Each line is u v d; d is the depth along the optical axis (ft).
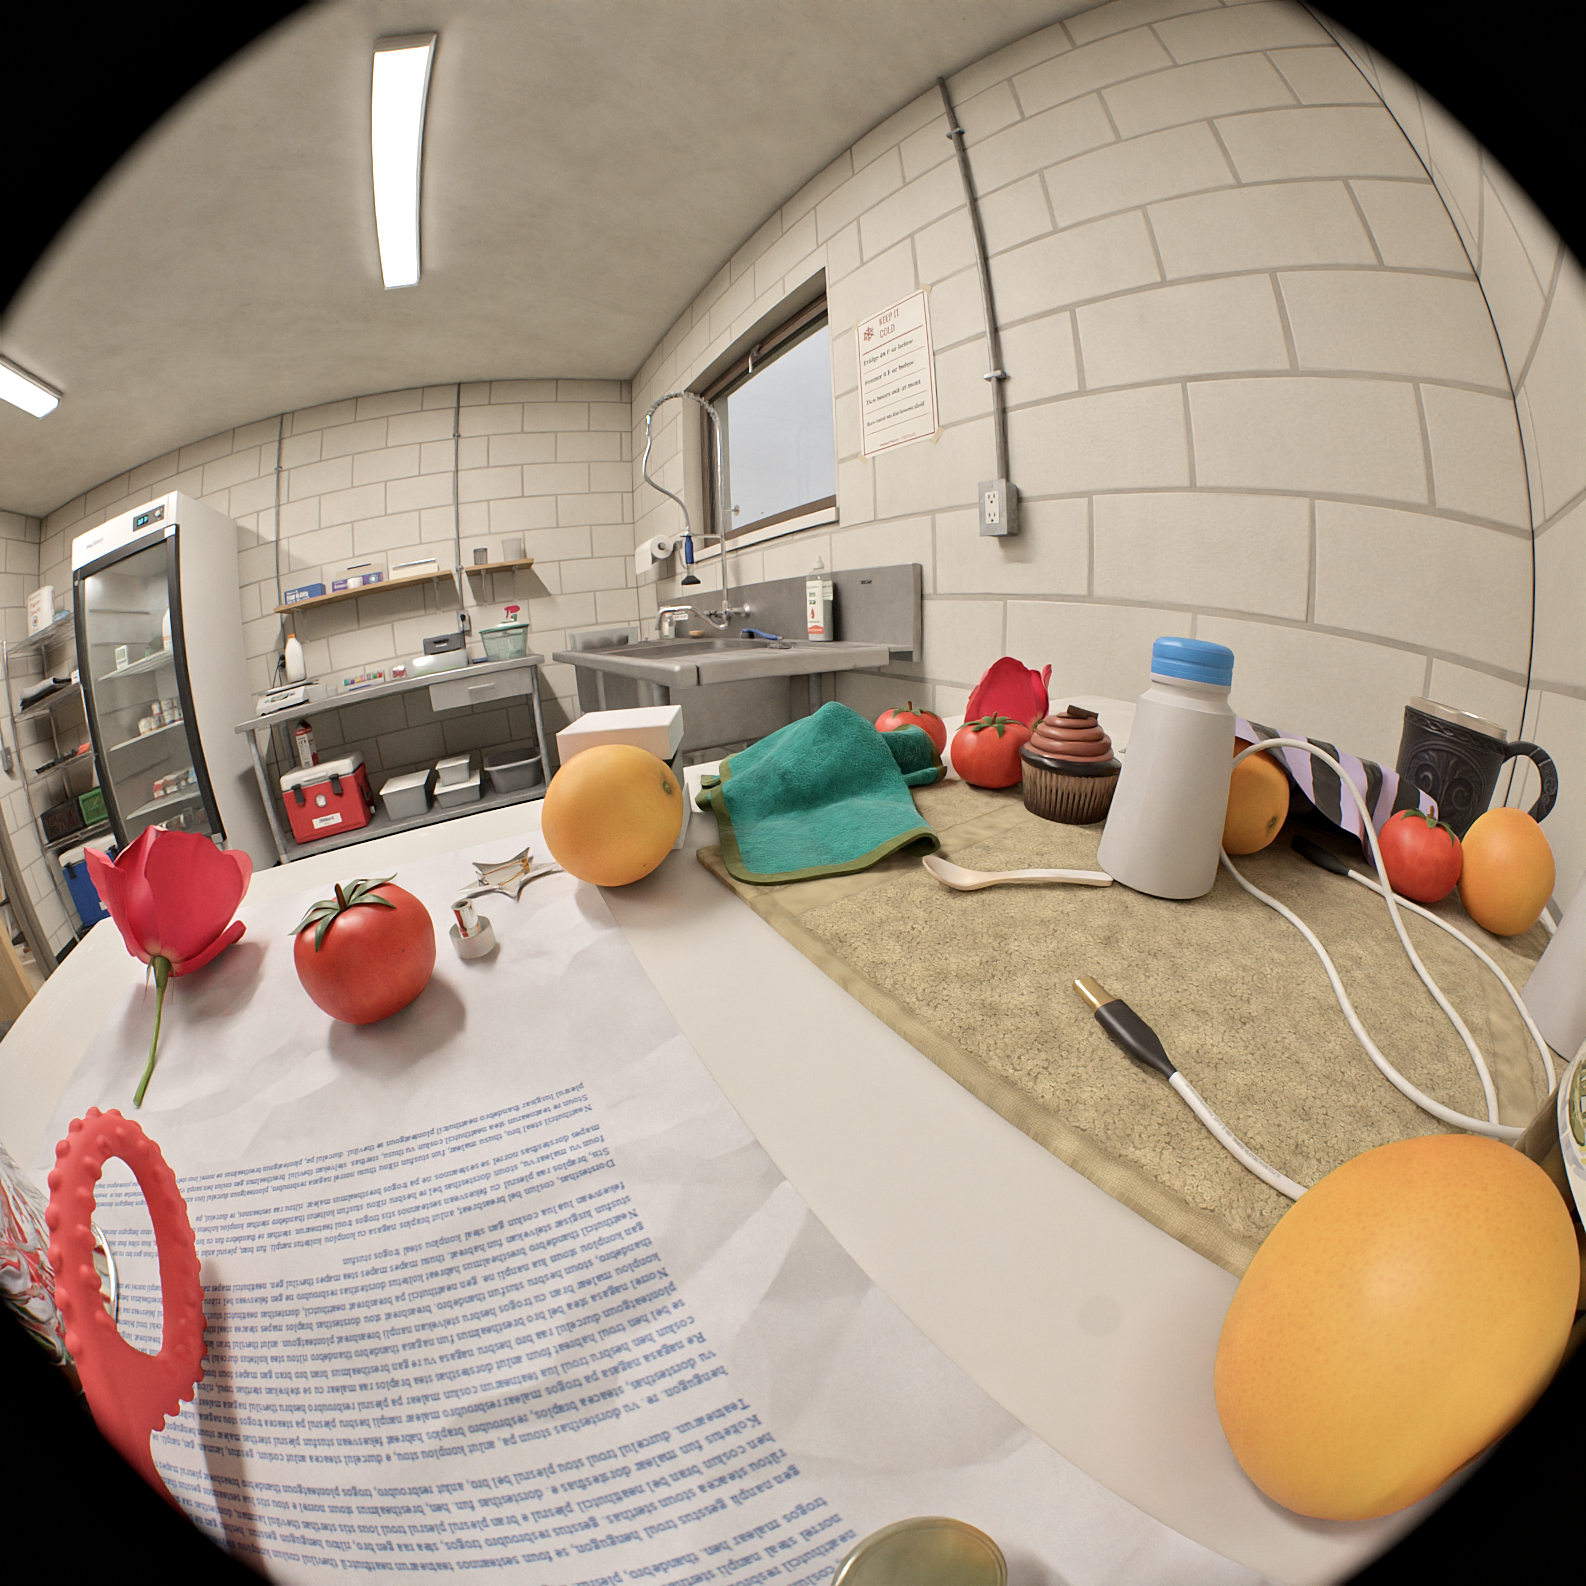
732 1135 0.381
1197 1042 0.401
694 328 5.788
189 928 0.408
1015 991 0.517
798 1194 0.328
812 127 2.240
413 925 0.480
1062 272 1.980
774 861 0.820
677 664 3.105
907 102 1.812
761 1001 0.546
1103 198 1.458
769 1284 0.258
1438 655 1.161
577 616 9.309
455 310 4.262
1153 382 1.928
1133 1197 0.273
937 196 2.286
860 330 3.494
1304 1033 0.366
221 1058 0.333
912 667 4.211
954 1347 0.205
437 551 7.405
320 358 3.785
